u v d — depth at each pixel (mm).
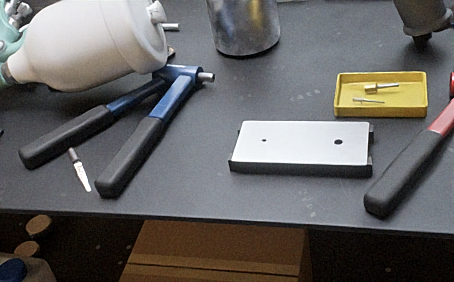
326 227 564
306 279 1240
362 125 640
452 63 734
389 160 617
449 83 703
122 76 762
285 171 625
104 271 1490
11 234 1650
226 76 795
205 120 724
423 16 739
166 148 693
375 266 1371
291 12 906
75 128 717
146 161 680
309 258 1286
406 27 767
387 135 648
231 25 793
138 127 695
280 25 880
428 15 737
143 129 690
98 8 703
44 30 720
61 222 1654
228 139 687
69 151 681
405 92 700
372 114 673
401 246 1404
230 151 670
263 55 822
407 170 570
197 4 982
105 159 695
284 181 617
